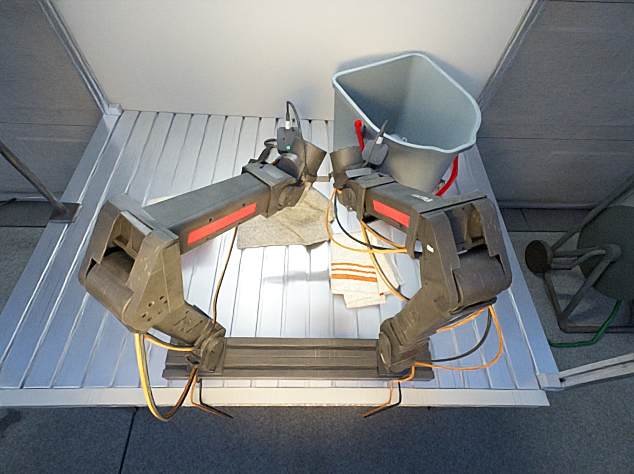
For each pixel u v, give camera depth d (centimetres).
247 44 94.8
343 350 71.8
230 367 69.3
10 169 158.3
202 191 42.1
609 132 149.7
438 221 36.9
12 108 131.2
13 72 118.7
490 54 97.7
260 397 70.0
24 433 127.0
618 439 137.8
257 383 71.1
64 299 78.2
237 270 84.6
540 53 117.8
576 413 141.8
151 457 125.1
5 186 167.9
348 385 72.0
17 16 104.1
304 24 90.4
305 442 130.2
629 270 131.9
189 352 62.1
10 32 107.7
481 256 39.2
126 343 75.0
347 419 135.2
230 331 76.6
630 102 136.3
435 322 46.1
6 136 142.5
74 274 81.5
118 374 70.5
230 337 71.8
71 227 88.3
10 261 162.3
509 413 140.1
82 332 74.6
